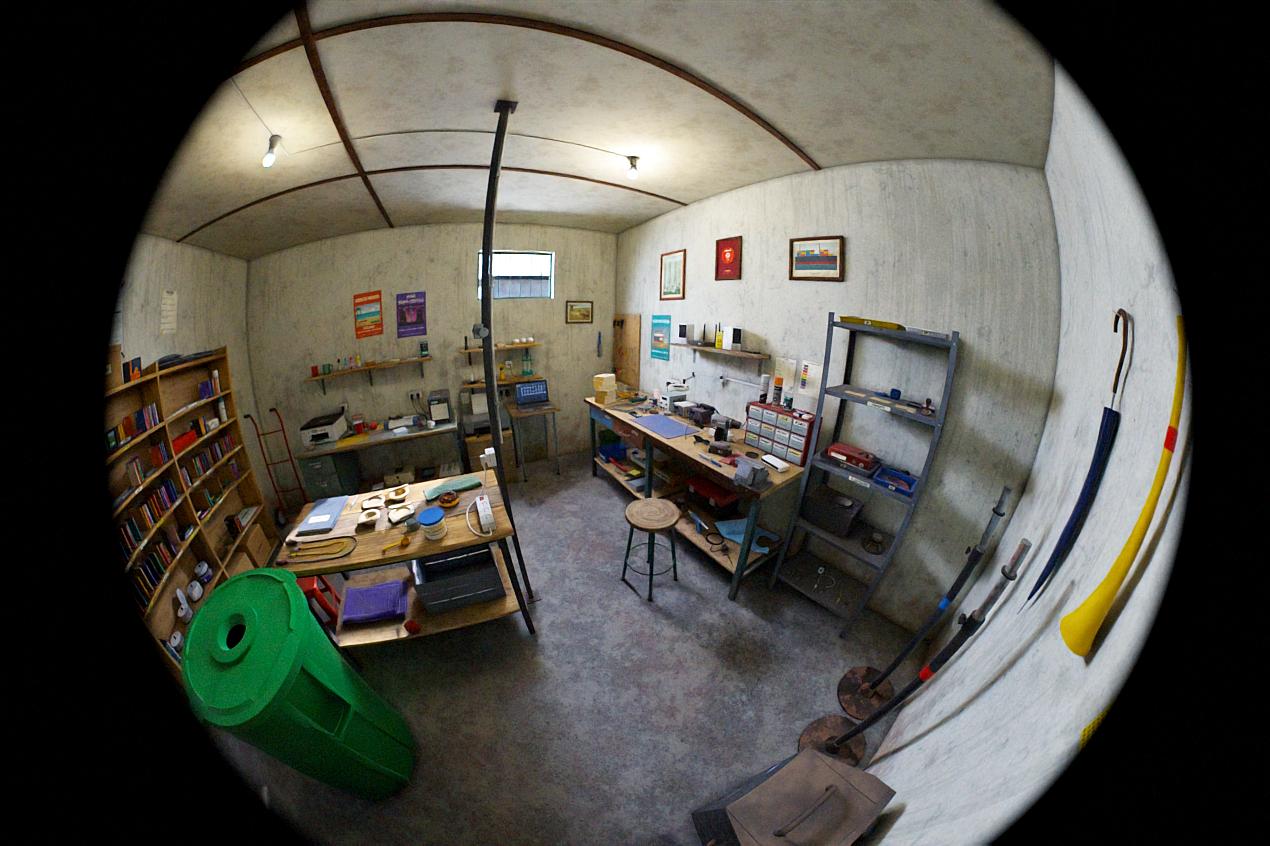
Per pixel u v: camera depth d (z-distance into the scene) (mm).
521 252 2711
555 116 948
